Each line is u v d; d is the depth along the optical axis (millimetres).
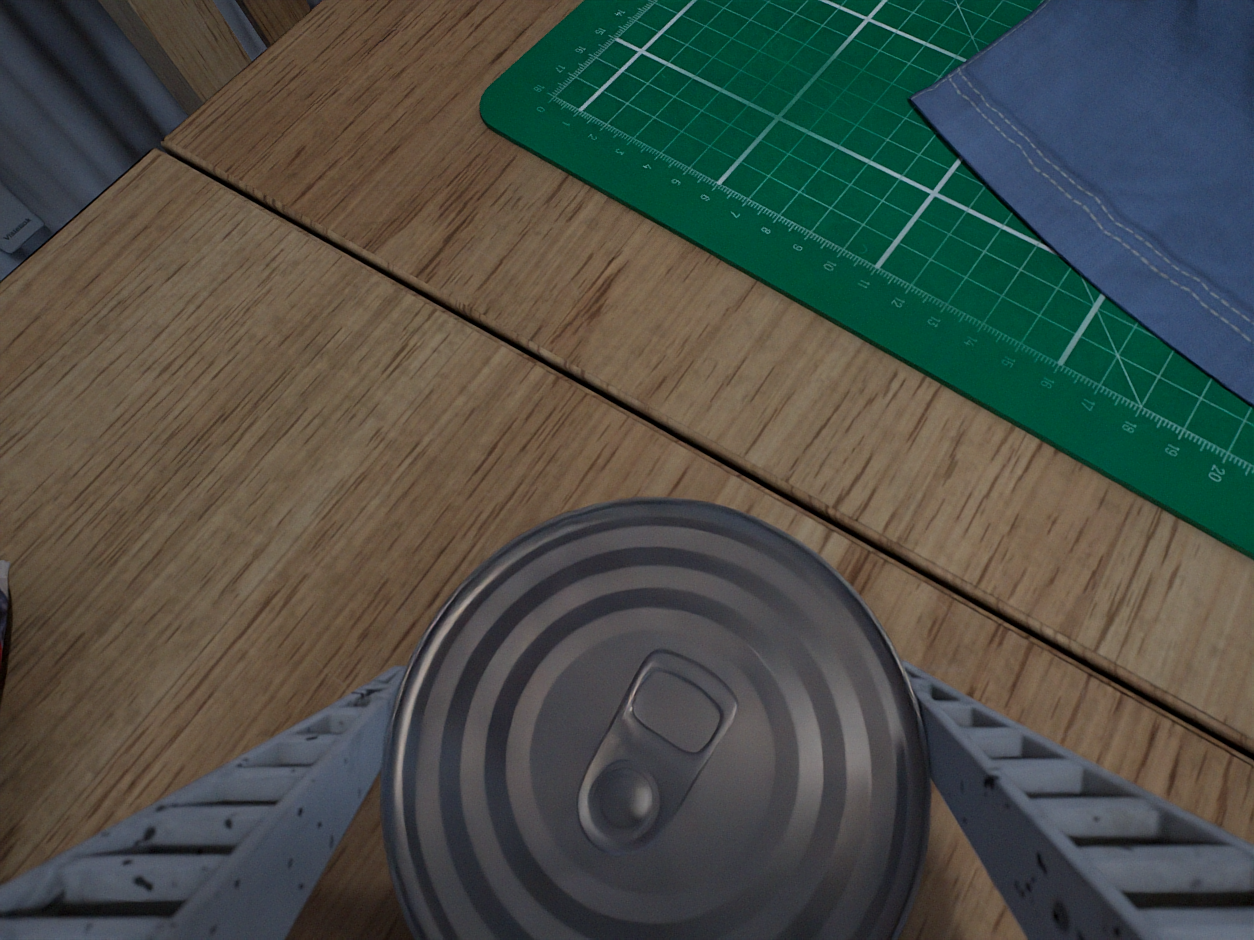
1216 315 189
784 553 136
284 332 207
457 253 215
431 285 211
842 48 237
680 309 203
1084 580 169
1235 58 207
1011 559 171
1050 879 84
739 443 186
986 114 219
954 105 221
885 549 176
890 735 123
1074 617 165
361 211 223
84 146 702
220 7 741
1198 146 210
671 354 198
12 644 176
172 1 360
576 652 131
